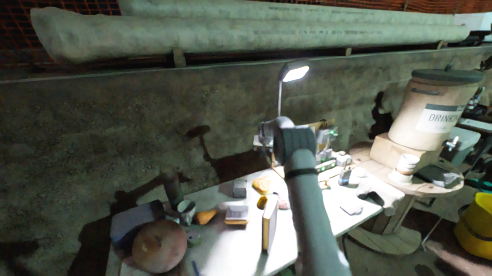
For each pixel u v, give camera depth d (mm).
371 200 1043
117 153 1404
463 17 5244
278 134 434
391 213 1007
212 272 733
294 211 384
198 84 1446
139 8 1655
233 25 1665
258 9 2123
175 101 1422
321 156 1216
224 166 1726
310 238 343
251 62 1924
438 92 1036
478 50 3322
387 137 1379
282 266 756
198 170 1631
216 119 1610
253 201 1054
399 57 2421
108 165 1395
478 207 1419
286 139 416
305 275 324
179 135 1508
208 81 1469
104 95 1218
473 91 1013
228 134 1708
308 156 409
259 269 739
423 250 1540
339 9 2622
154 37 1432
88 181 1348
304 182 385
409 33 2726
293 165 404
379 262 1465
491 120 1908
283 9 2252
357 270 1417
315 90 2011
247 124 1778
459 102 1039
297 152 410
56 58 1265
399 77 2610
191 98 1461
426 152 1204
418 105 1134
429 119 1118
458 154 1673
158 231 679
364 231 1657
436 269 1412
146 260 638
